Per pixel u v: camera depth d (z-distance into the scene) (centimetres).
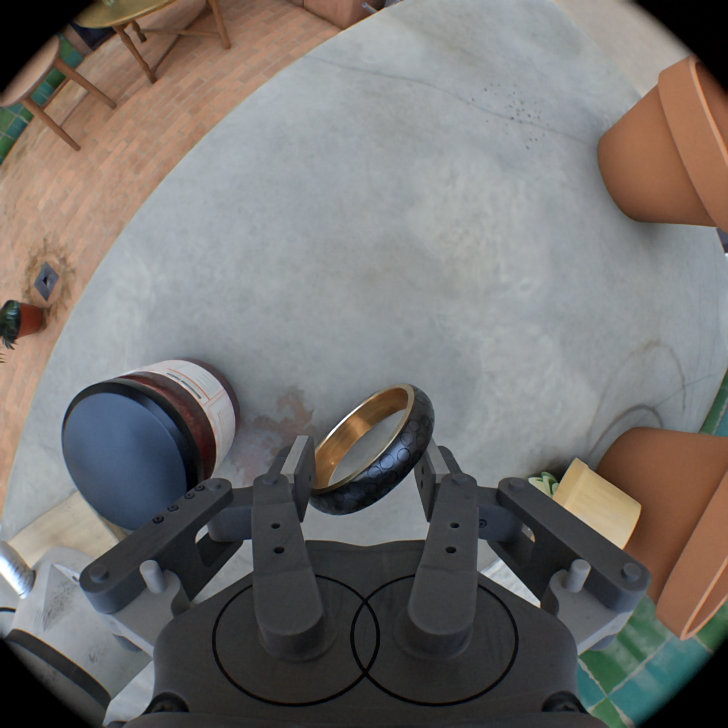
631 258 20.5
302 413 18.4
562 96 17.6
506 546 9.0
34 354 88.0
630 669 15.2
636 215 18.8
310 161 16.3
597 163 18.8
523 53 16.6
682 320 22.6
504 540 9.2
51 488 16.4
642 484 17.2
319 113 15.8
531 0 15.5
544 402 20.8
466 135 17.2
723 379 25.6
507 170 18.0
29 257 81.7
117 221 87.6
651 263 20.9
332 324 17.9
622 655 17.1
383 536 20.5
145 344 16.5
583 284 20.0
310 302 17.6
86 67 69.3
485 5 15.4
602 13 49.9
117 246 15.3
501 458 21.0
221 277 16.6
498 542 9.3
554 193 18.7
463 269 18.5
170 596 5.5
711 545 9.5
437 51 15.9
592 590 5.3
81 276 88.1
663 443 17.9
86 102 74.2
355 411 18.1
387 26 15.1
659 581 12.6
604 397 21.8
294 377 18.1
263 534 6.7
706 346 24.0
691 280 22.3
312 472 13.8
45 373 15.4
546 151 18.1
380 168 16.9
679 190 12.7
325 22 84.6
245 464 18.3
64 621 10.9
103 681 10.0
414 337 18.7
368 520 20.2
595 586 5.2
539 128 17.8
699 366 24.2
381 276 17.9
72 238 84.9
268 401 18.1
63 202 81.4
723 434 22.5
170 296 16.3
